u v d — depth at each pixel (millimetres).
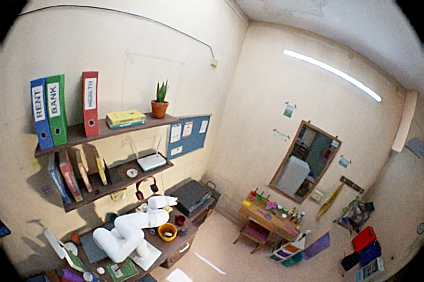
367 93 610
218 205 2077
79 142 353
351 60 619
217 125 1661
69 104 365
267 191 1525
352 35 402
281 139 1300
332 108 907
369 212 1628
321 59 826
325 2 296
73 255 335
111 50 417
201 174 1953
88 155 552
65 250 282
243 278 1126
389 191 1121
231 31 989
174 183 1459
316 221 1179
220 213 2086
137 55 546
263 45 1119
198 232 1694
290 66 1041
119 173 702
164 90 683
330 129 965
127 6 318
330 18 419
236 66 1366
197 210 1325
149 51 586
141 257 631
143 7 381
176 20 575
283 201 1421
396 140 410
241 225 1888
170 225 912
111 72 483
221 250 1495
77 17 168
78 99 398
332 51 719
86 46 301
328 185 1058
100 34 321
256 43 1152
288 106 1175
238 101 1478
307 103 1052
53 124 237
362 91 645
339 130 906
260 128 1410
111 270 460
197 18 665
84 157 531
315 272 1060
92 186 535
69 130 374
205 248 1482
